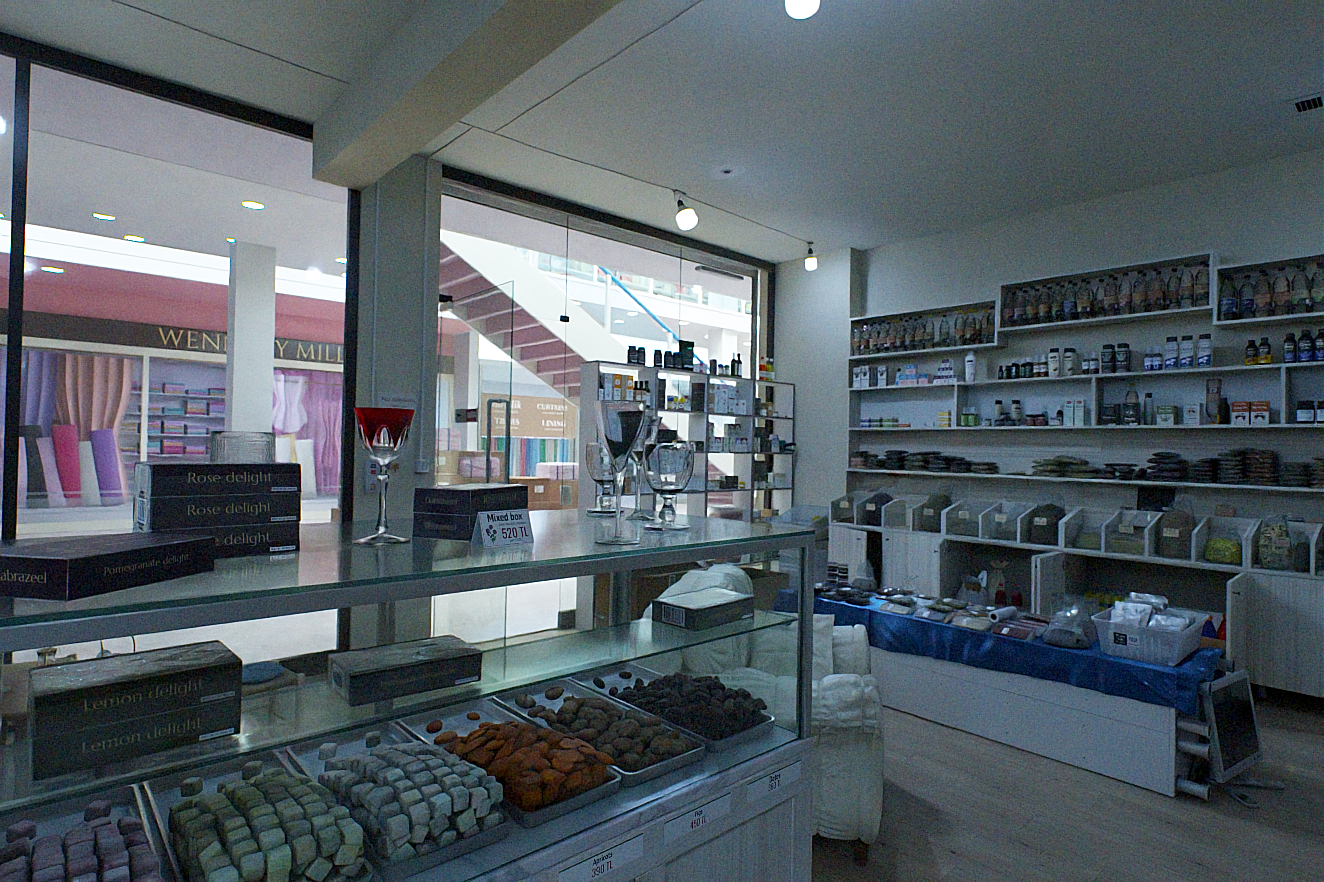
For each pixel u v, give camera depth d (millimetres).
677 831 1098
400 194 4397
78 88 3696
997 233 5493
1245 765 2919
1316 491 3937
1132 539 4482
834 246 6285
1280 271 4233
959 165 4460
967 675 3454
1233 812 2718
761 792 1234
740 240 6160
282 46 3263
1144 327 4752
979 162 4408
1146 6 2848
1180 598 4563
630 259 6858
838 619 4000
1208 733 2769
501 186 4891
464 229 6001
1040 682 3205
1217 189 4475
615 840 1018
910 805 2722
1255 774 3049
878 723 2262
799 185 4851
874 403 6251
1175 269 4569
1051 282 5149
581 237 6165
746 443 6229
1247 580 3972
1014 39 3093
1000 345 5321
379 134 3446
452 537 1106
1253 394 4314
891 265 6166
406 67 3039
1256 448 4290
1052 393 5163
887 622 3765
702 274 7394
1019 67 3316
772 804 1256
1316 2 2802
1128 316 4650
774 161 4455
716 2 2877
